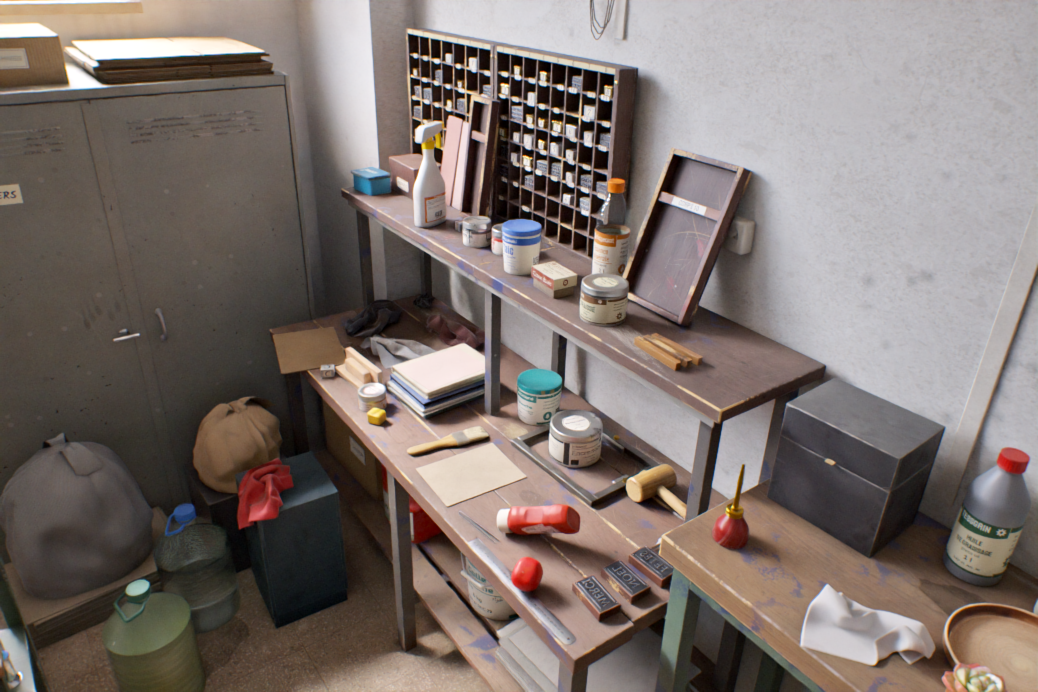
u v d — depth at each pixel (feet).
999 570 3.895
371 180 7.981
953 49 3.767
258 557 7.242
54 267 6.992
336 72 8.589
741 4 4.680
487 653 6.391
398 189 7.791
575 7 5.882
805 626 3.665
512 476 5.892
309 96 9.414
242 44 7.889
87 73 7.282
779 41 4.532
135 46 7.524
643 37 5.394
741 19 4.707
